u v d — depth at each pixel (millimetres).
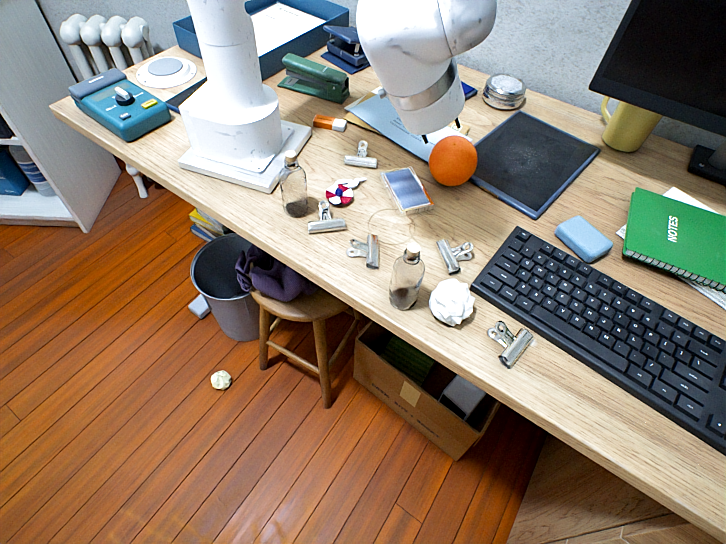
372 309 534
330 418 1197
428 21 341
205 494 1068
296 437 1162
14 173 1533
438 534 1037
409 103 416
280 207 637
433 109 438
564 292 537
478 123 793
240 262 843
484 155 719
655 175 720
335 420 1194
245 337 1308
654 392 464
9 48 1185
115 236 1575
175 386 1235
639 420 460
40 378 1233
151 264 1502
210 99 642
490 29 355
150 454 1120
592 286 540
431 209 647
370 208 643
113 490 1065
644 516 539
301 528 1032
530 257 567
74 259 1502
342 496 1078
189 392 1226
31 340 1305
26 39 1246
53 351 1286
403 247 598
